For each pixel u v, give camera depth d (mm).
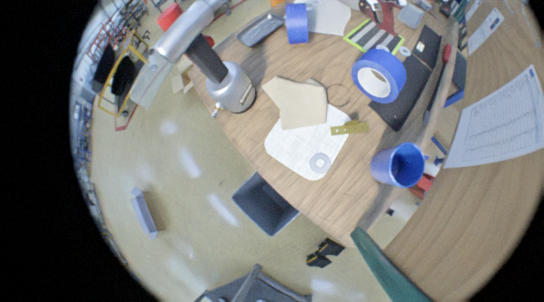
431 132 338
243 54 406
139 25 2270
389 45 422
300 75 382
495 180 67
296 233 964
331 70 388
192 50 159
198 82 378
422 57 416
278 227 674
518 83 63
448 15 533
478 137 137
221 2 162
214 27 1676
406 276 77
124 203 718
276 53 405
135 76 1225
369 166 313
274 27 440
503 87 104
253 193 898
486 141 115
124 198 757
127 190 835
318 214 280
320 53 406
